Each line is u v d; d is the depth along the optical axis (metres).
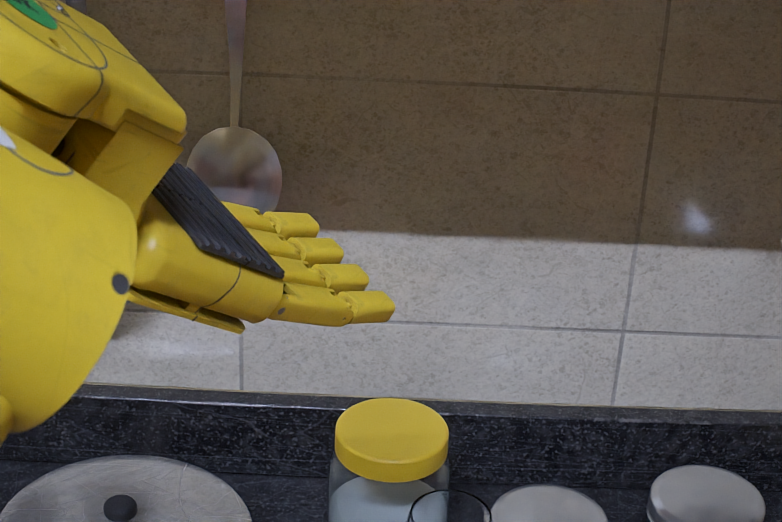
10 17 0.392
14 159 0.349
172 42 0.951
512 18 0.940
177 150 0.469
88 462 1.020
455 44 0.949
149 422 1.080
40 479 0.998
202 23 0.944
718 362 1.071
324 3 0.936
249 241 0.551
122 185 0.462
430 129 0.980
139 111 0.440
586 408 1.086
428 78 0.962
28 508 0.963
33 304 0.344
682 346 1.064
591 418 1.075
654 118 0.974
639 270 1.033
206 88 0.967
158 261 0.489
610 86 0.963
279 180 0.958
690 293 1.042
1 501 1.053
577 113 0.973
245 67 0.959
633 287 1.040
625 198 1.004
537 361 1.072
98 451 1.095
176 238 0.496
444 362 1.074
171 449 1.092
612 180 0.997
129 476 1.004
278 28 0.945
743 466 1.095
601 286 1.040
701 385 1.082
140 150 0.457
